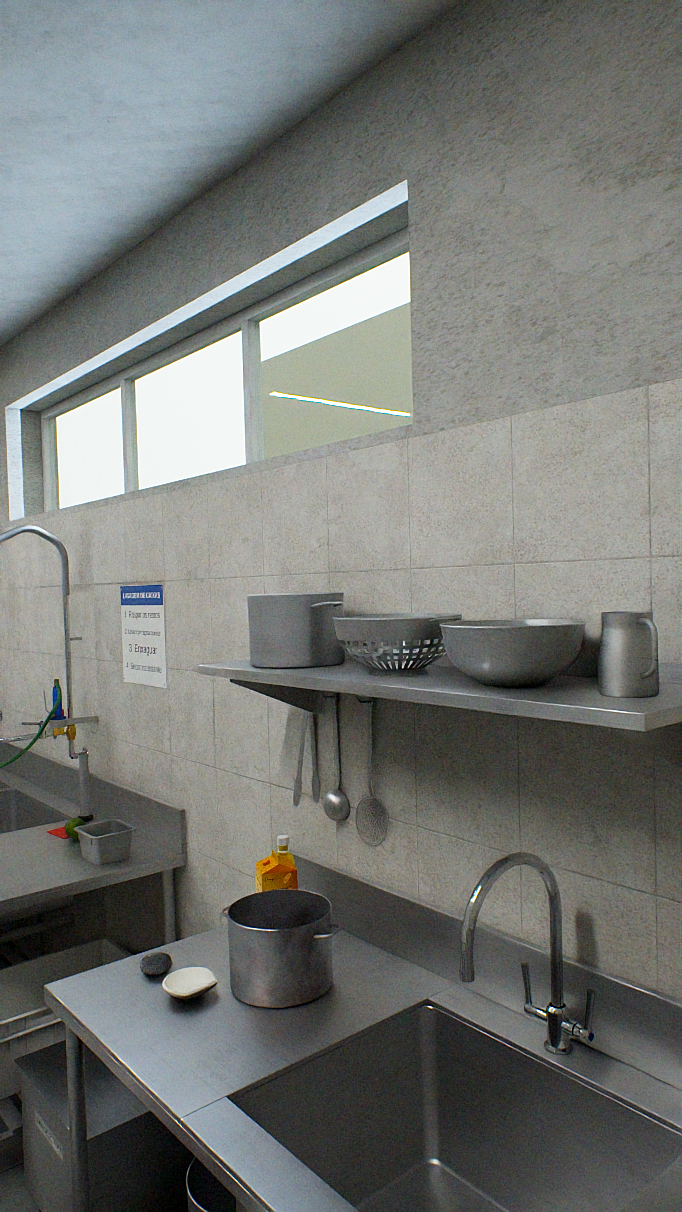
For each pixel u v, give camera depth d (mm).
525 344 1630
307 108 2092
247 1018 1695
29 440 4079
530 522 1636
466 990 1787
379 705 2001
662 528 1423
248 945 1738
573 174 1531
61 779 3576
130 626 3032
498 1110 1615
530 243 1611
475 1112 1661
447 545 1809
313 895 1924
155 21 1758
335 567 2109
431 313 1820
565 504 1571
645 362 1436
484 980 1752
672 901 1437
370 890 2026
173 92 2009
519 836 1689
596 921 1555
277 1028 1653
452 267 1768
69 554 3455
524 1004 1672
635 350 1450
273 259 2294
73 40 1811
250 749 2449
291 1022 1675
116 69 1915
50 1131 2159
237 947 1761
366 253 2226
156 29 1783
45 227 2728
